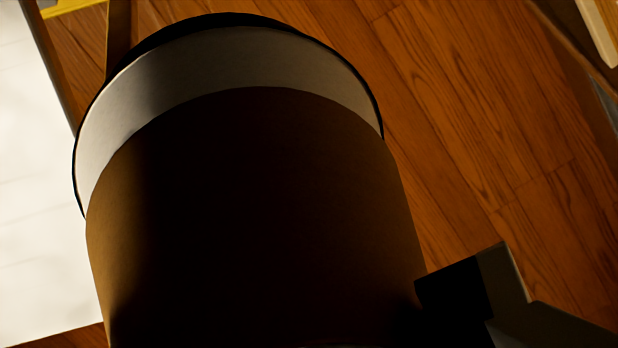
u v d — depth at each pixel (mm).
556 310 118
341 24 1337
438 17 1355
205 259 141
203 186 152
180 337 135
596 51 685
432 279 136
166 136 163
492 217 1564
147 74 180
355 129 171
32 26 494
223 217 146
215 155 156
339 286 136
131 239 155
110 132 178
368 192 157
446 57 1391
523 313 121
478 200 1540
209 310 135
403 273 146
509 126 1473
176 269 143
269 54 180
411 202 1521
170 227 149
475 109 1447
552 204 1570
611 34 375
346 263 140
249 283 136
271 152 156
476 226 1568
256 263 138
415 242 161
